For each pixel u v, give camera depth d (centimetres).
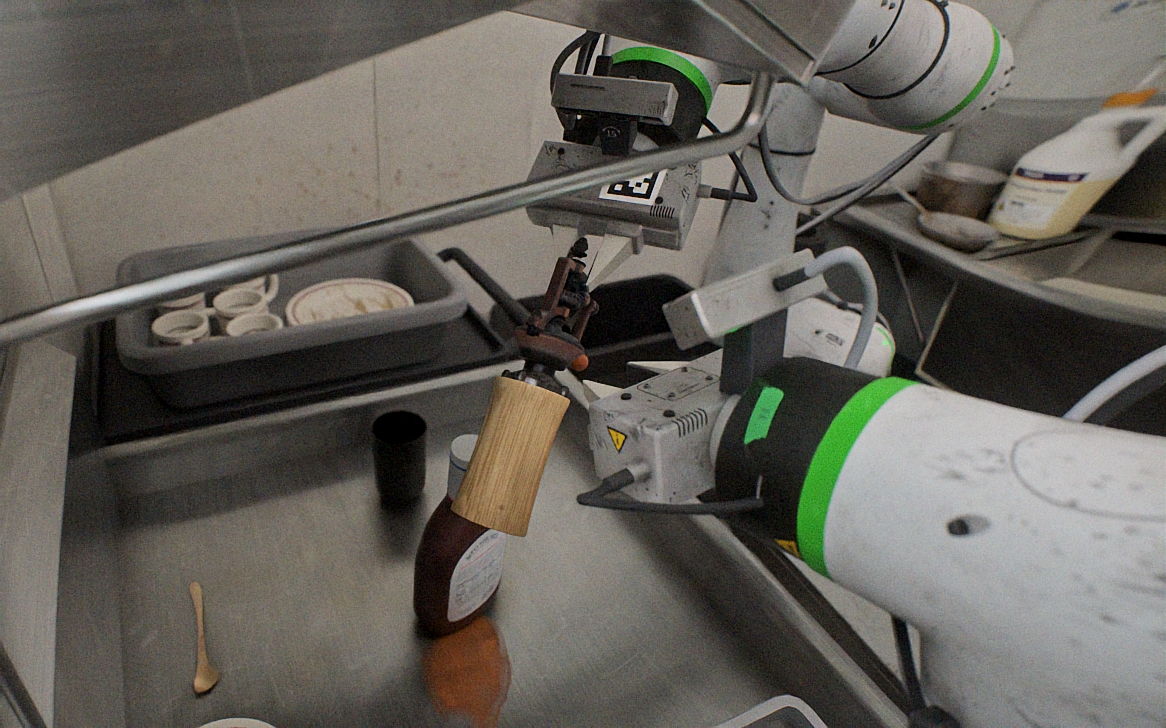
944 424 26.6
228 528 88.1
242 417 102.9
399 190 142.2
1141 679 21.5
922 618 26.4
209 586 80.4
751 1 26.3
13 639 47.7
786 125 93.0
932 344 163.7
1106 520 21.6
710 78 57.0
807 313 102.8
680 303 33.9
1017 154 179.2
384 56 126.8
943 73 65.1
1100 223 165.9
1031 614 22.5
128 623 76.0
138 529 87.9
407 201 144.1
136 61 23.3
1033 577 22.3
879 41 52.3
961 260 149.0
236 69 24.6
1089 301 130.9
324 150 132.4
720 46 30.7
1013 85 182.2
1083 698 22.8
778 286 34.6
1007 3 173.4
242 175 129.5
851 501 28.1
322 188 136.2
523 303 162.6
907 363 218.5
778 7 26.9
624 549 85.1
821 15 27.8
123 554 84.4
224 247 128.6
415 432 91.7
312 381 110.9
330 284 131.0
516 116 142.7
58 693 47.5
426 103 134.5
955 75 66.4
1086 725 23.4
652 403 38.7
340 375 112.2
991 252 155.1
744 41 27.7
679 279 172.4
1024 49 179.9
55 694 46.8
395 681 70.3
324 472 96.9
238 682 70.1
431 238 150.8
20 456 63.4
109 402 107.6
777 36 27.9
